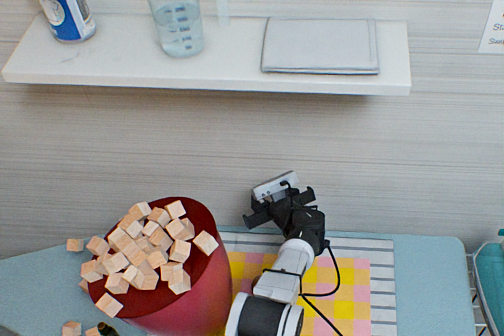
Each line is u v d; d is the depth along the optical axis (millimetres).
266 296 707
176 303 817
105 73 754
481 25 817
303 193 1027
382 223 1264
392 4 799
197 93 972
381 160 1084
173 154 1115
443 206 1193
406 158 1073
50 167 1182
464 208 1194
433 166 1087
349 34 772
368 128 1013
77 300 1085
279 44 761
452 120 980
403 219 1245
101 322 964
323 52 748
